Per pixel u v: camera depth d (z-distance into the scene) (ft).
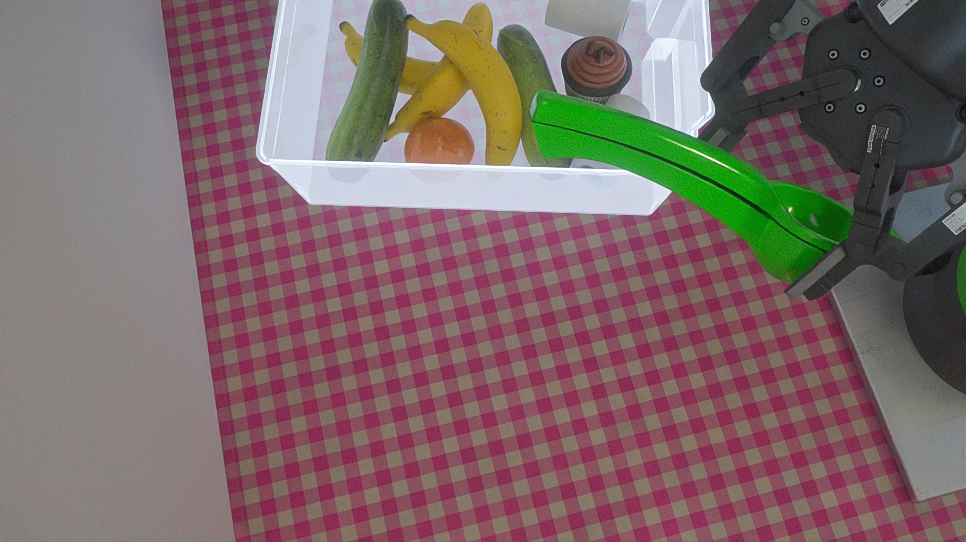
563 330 2.208
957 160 1.058
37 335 1.293
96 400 1.447
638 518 2.040
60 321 1.383
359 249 2.294
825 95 1.108
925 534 2.019
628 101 2.273
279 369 2.179
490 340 2.201
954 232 1.060
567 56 2.352
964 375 2.041
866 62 1.086
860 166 1.127
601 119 1.172
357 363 2.183
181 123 2.438
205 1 2.589
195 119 2.442
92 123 1.751
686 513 2.043
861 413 2.123
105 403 1.481
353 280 2.263
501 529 2.034
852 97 1.107
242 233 2.314
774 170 2.366
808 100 1.134
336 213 2.332
